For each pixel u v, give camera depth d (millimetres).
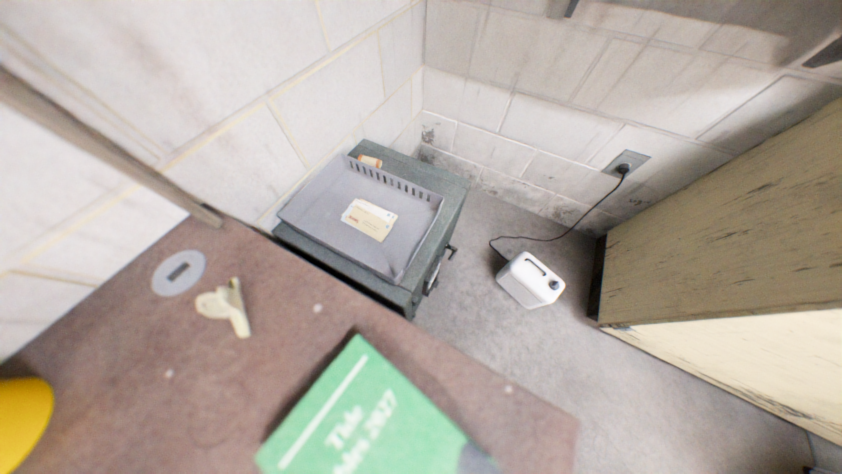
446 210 611
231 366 280
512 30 702
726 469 771
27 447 236
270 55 402
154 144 320
